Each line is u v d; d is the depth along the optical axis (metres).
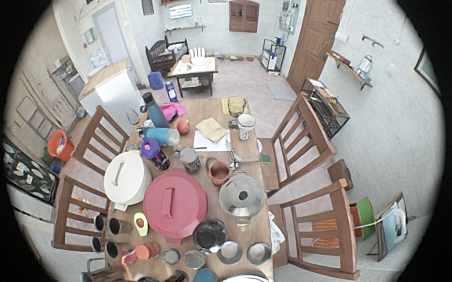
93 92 0.819
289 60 2.162
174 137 0.519
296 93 2.147
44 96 0.767
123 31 1.223
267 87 2.264
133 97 1.203
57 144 1.112
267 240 0.370
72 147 1.360
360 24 0.435
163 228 0.314
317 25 1.076
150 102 0.462
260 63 2.981
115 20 1.031
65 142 1.163
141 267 0.276
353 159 0.953
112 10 0.849
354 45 0.653
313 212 1.013
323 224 0.768
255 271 0.299
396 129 0.410
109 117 0.690
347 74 0.904
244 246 0.362
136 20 1.270
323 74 1.321
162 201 0.361
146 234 0.349
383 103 0.523
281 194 1.160
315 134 0.508
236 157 0.545
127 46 1.479
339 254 0.223
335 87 1.153
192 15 2.179
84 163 0.445
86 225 0.774
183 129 0.609
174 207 0.353
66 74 1.216
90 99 0.832
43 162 0.844
